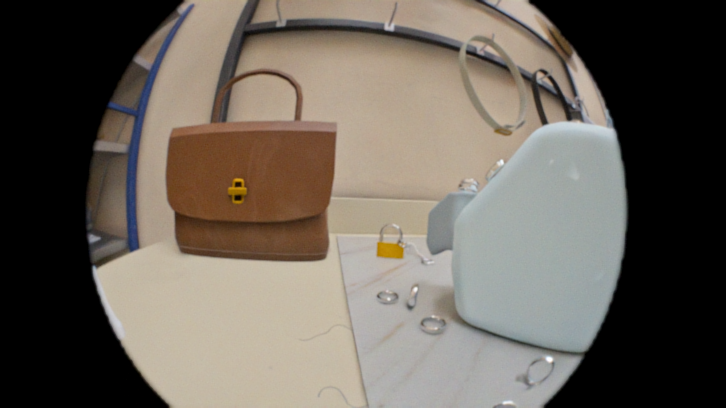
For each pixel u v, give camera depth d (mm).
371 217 560
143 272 192
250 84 532
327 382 105
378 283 252
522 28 601
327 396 94
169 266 234
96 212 469
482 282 144
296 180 302
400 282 256
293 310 188
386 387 99
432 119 593
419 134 593
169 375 70
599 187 75
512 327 121
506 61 519
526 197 120
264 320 165
